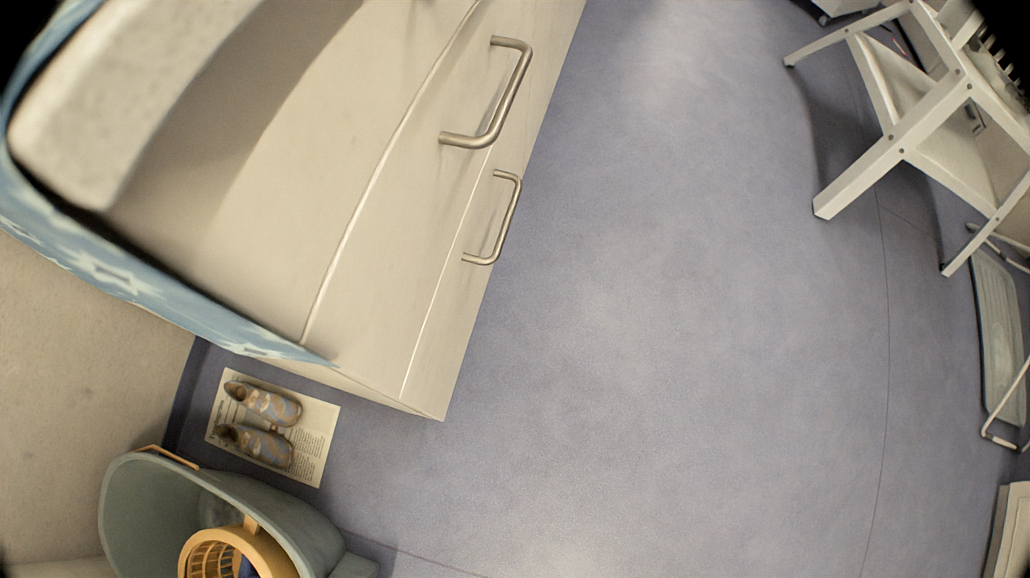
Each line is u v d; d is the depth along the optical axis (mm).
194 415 784
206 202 108
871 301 903
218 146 105
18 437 340
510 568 732
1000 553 609
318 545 601
